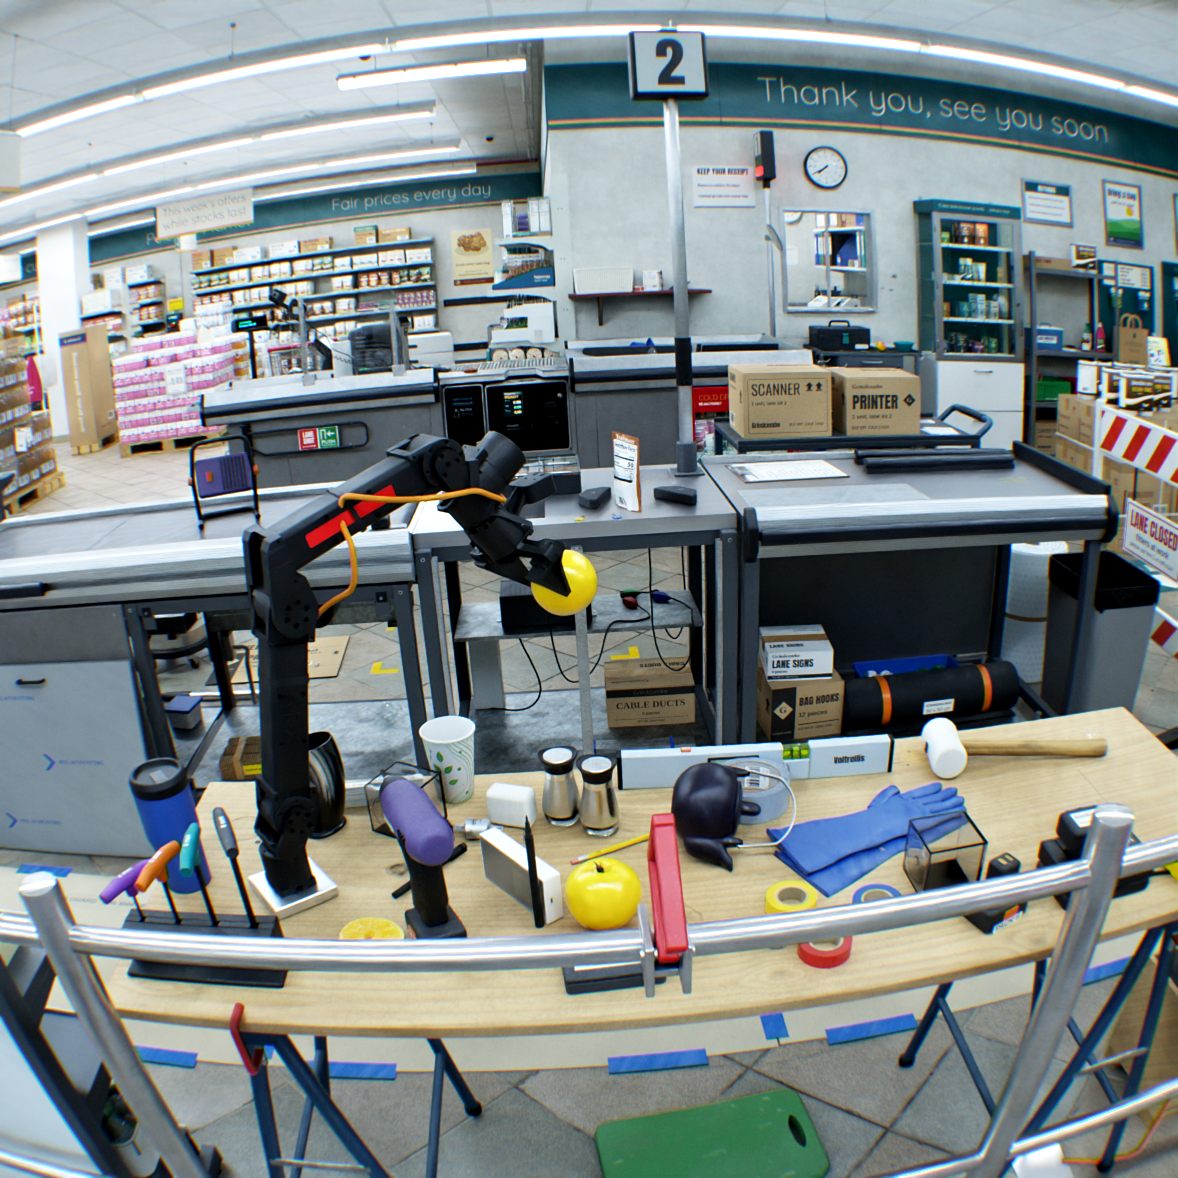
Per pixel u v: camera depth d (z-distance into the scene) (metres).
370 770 2.672
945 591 3.122
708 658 3.111
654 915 0.782
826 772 1.369
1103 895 0.808
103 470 8.469
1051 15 4.282
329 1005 0.953
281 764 1.084
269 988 0.974
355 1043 1.814
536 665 3.688
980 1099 1.525
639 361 5.036
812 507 2.334
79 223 10.090
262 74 5.781
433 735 1.384
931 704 2.687
